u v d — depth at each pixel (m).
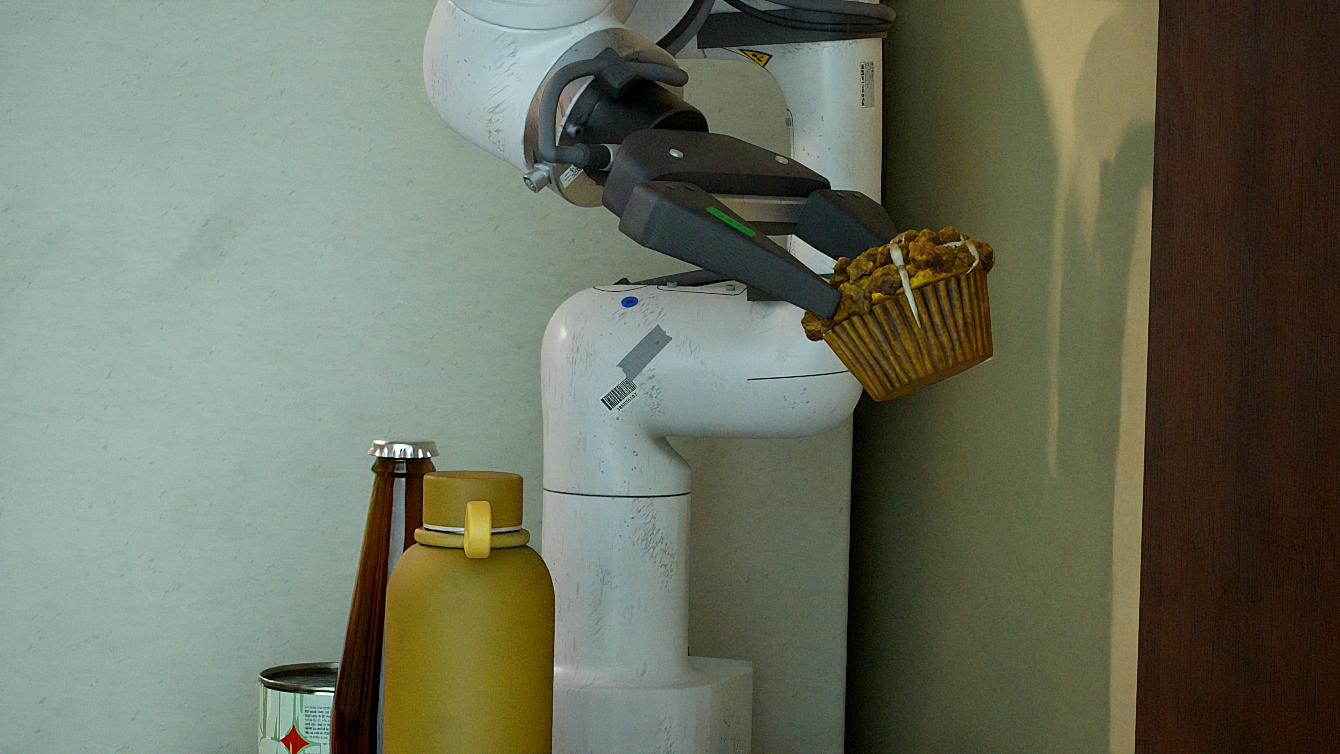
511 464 1.660
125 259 1.610
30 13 1.593
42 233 1.600
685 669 1.479
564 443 1.458
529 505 1.663
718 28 1.416
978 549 1.619
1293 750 0.588
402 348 1.644
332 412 1.638
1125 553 1.384
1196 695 0.641
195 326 1.620
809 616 1.700
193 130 1.614
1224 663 0.625
